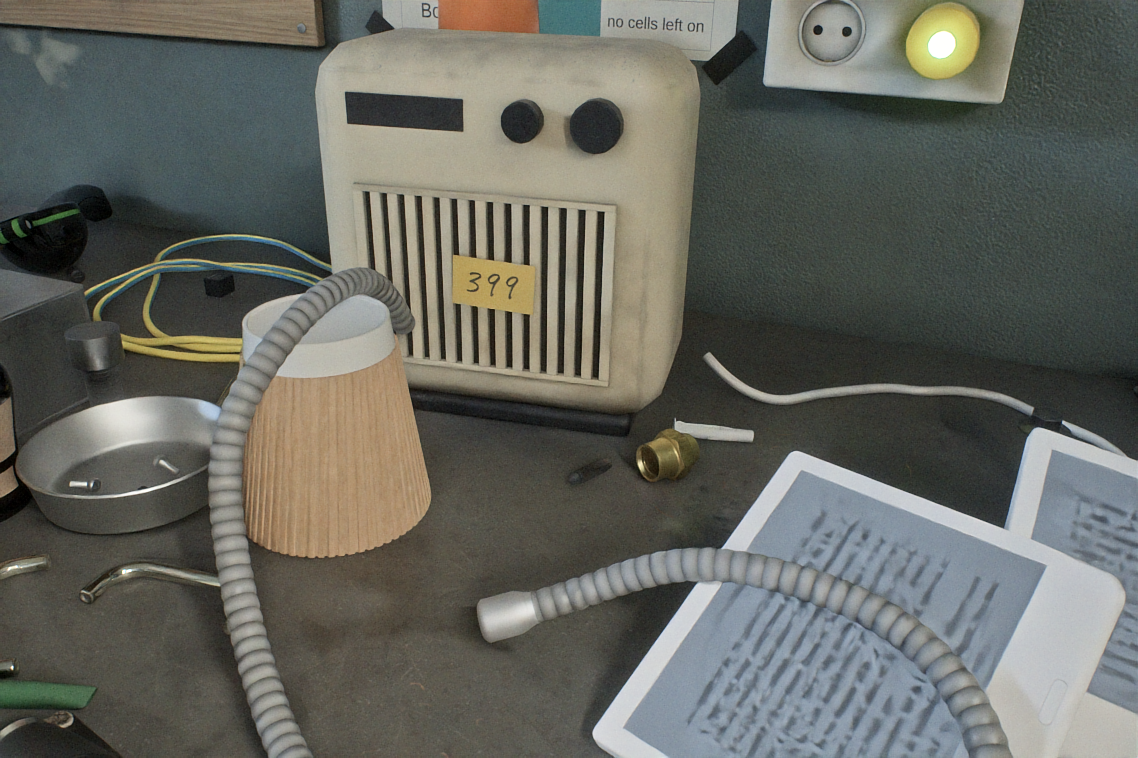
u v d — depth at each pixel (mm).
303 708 388
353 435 463
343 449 463
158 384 651
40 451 526
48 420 600
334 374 451
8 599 445
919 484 554
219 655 415
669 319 570
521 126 505
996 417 633
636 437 598
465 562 478
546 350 570
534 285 549
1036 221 676
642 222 526
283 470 464
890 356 720
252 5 824
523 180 528
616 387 570
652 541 498
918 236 709
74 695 380
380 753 368
